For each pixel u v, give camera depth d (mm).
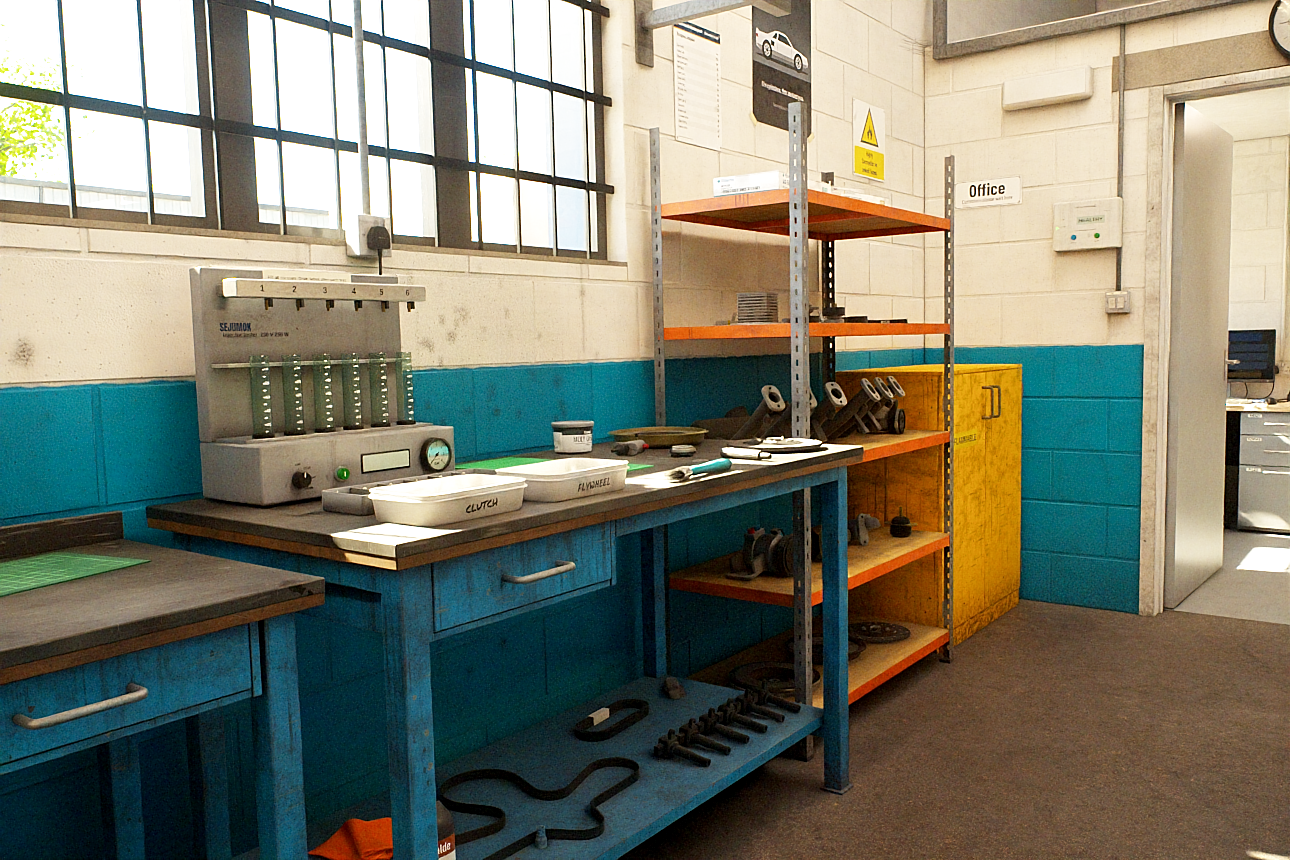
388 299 2082
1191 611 4354
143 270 1897
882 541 3607
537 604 1751
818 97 3908
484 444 2595
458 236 2601
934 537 3657
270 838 1486
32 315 1750
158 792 1956
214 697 1390
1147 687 3441
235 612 1379
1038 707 3279
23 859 1770
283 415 2011
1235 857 2318
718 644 3490
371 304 2167
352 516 1715
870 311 4332
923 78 4682
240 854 2022
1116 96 4217
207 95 2062
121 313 1868
